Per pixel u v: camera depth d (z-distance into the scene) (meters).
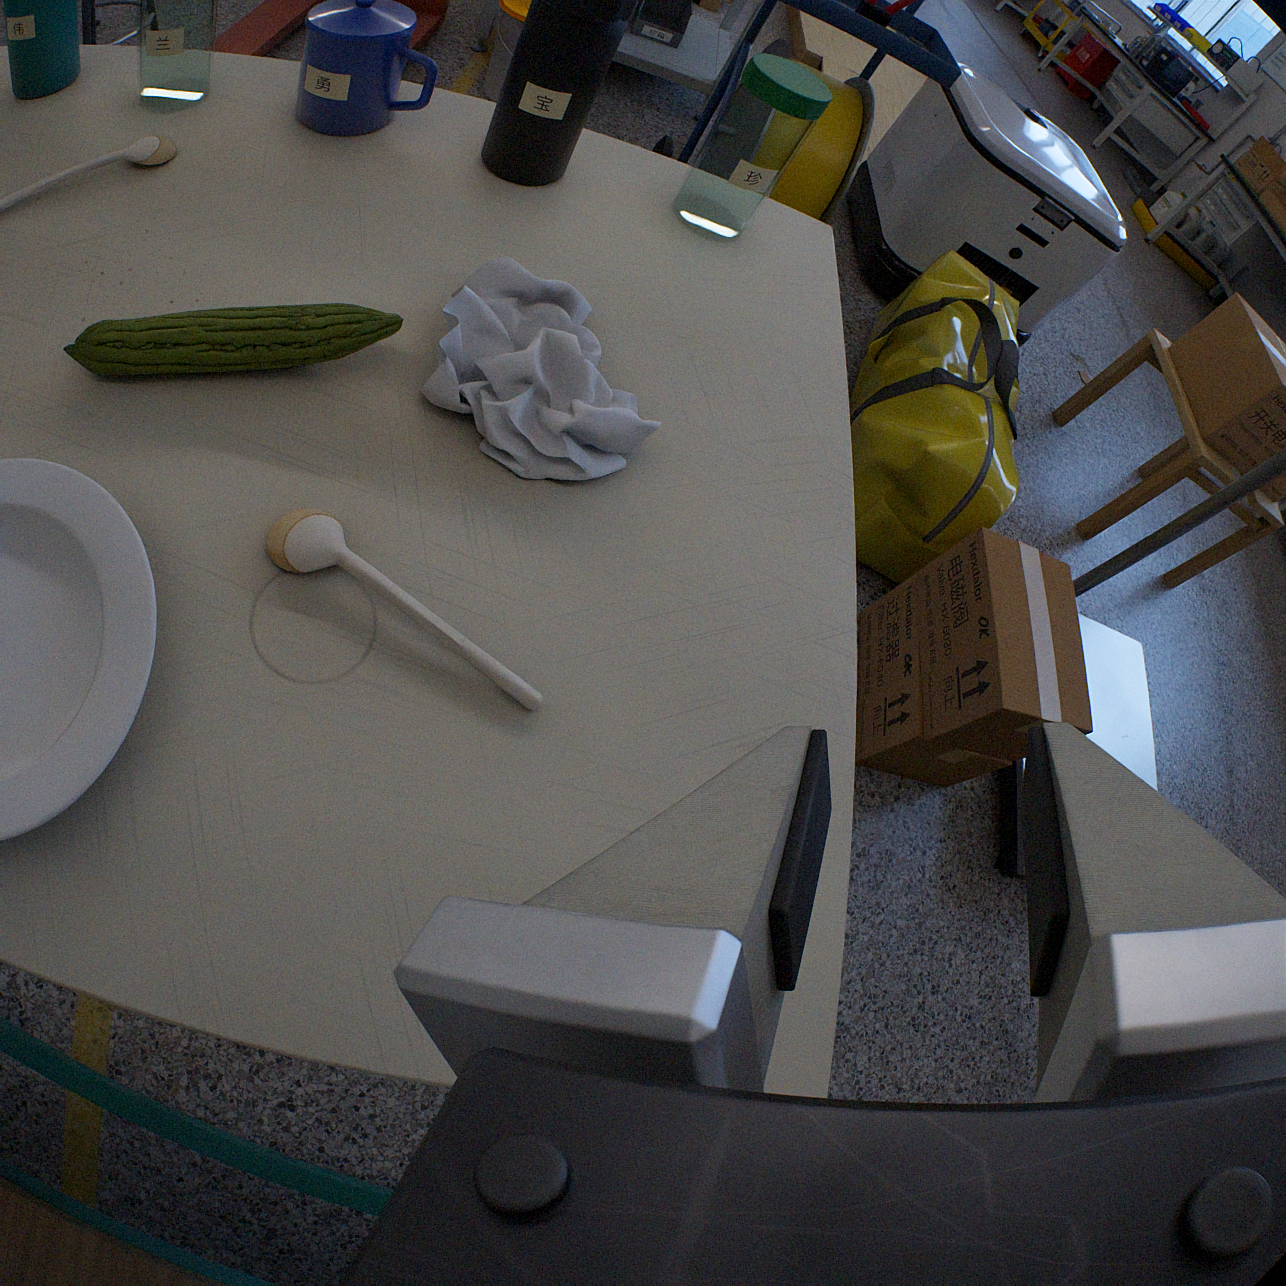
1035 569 1.147
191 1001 0.282
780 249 0.597
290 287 0.426
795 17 2.590
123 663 0.302
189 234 0.416
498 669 0.374
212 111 0.463
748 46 1.299
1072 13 4.156
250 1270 0.730
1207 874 0.056
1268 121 2.860
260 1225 0.766
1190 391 1.516
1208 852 0.058
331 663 0.359
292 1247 0.767
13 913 0.263
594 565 0.425
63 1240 0.320
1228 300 1.384
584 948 0.062
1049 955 0.067
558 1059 0.061
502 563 0.407
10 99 0.407
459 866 0.346
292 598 0.363
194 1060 0.830
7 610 0.301
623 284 0.515
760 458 0.495
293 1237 0.774
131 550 0.319
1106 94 4.358
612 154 0.577
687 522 0.456
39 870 0.275
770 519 0.479
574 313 0.458
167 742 0.319
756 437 0.501
